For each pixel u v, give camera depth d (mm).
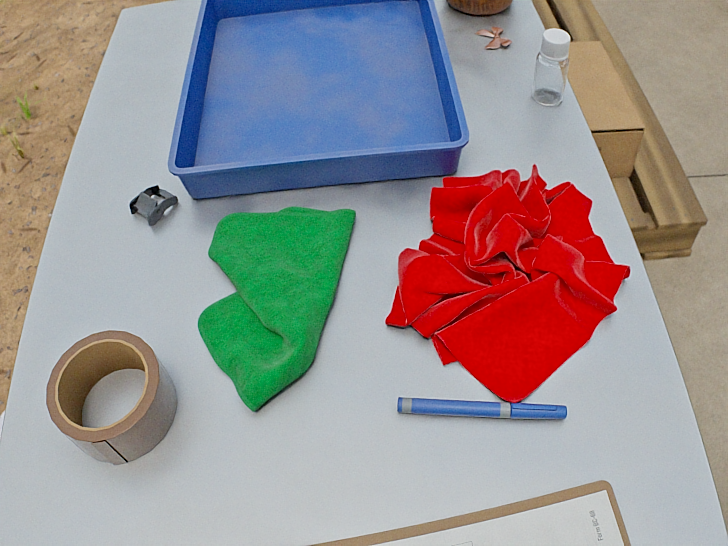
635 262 606
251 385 525
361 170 659
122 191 687
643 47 2212
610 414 517
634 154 1565
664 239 1602
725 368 1460
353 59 799
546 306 558
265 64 802
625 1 2400
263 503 486
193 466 505
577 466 493
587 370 542
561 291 571
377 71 783
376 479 495
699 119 1978
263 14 873
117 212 669
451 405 516
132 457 504
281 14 870
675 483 478
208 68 798
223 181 652
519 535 460
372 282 604
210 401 539
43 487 493
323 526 475
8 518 476
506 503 479
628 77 1874
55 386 496
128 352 532
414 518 476
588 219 629
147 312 594
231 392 543
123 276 619
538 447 505
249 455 510
